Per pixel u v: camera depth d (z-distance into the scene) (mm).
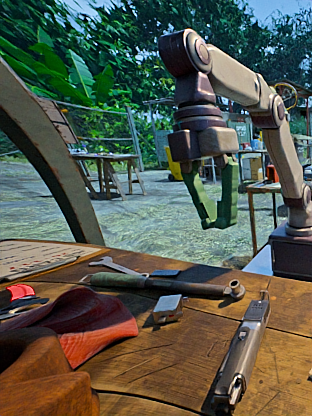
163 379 381
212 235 3112
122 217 3781
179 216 3813
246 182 6280
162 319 478
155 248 2766
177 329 477
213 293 565
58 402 209
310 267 842
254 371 393
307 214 818
